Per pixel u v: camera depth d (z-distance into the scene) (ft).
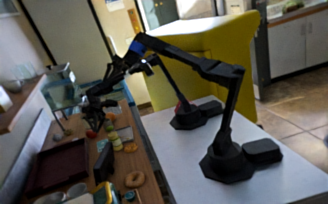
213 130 4.170
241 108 7.525
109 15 10.813
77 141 4.840
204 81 6.354
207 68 2.622
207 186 3.105
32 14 8.466
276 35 11.037
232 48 6.592
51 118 6.621
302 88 10.955
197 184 3.170
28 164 4.432
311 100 9.949
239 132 3.957
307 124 8.660
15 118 3.016
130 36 11.325
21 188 3.970
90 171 4.035
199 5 29.348
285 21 10.875
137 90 12.415
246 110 7.719
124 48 11.471
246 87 7.479
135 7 10.920
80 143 4.872
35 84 4.263
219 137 3.015
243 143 3.416
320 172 2.957
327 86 10.645
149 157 7.647
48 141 5.359
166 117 4.978
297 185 2.858
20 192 3.909
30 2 8.335
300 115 9.209
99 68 9.577
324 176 2.899
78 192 3.458
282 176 3.006
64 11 8.613
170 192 6.118
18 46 6.530
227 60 6.559
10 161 4.045
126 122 5.302
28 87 4.176
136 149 4.252
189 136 4.171
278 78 12.056
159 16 29.294
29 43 7.546
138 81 12.240
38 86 4.244
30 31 8.225
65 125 5.908
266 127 8.987
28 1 8.315
